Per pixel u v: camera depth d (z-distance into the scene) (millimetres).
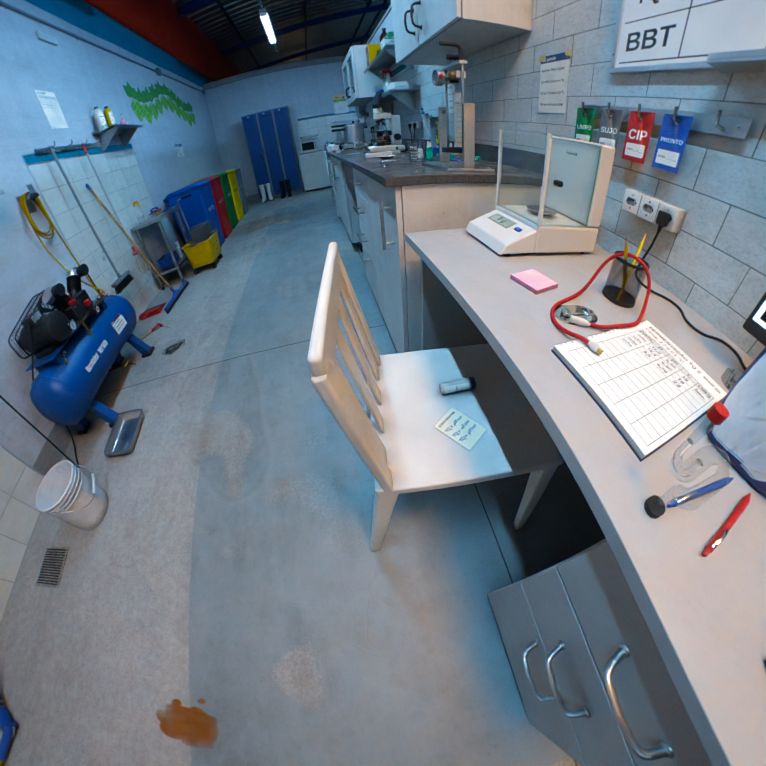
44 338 965
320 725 504
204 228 2666
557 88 605
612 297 498
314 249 2767
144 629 665
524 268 613
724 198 322
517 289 547
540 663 403
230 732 469
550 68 583
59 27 812
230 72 5354
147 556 868
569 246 646
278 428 1292
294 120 4710
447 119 813
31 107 845
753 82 181
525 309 496
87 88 1249
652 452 271
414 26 719
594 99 512
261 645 676
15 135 799
